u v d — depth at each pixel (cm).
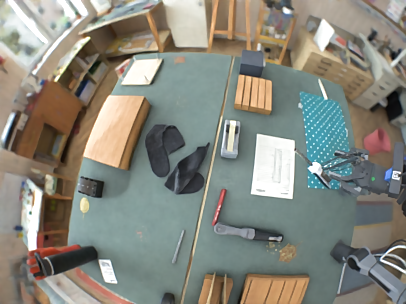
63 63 112.2
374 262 23.1
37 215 81.0
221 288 39.4
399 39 59.8
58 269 25.5
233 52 173.9
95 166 58.7
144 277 44.6
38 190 88.7
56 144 134.2
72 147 150.6
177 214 51.5
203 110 62.6
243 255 45.9
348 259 31.9
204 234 49.0
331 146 54.4
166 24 172.2
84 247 43.9
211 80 67.2
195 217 50.9
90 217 52.1
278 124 58.8
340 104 60.4
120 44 174.1
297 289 37.3
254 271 43.7
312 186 50.6
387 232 92.4
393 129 129.5
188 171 54.5
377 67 87.7
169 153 57.8
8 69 50.7
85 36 128.7
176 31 151.0
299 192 50.7
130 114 56.1
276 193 51.3
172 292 42.6
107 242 48.9
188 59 72.8
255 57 61.2
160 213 51.8
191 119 61.7
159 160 56.8
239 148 56.9
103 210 52.9
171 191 53.9
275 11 89.0
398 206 98.6
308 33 116.2
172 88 67.3
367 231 99.2
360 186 26.2
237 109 61.8
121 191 54.9
